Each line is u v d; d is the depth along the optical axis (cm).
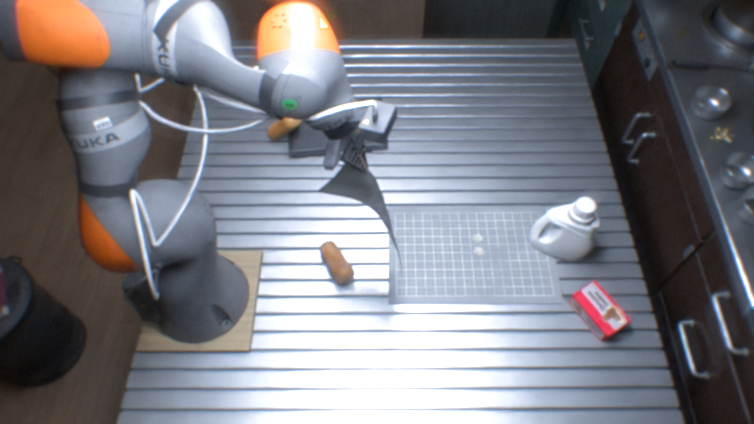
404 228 154.0
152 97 292.1
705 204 161.3
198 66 83.4
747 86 177.2
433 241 151.7
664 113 186.8
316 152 166.3
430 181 163.1
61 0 78.4
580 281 145.3
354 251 150.4
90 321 224.1
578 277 146.0
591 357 134.3
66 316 207.9
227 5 333.5
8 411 204.8
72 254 240.9
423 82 185.3
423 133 173.1
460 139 171.9
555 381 131.1
